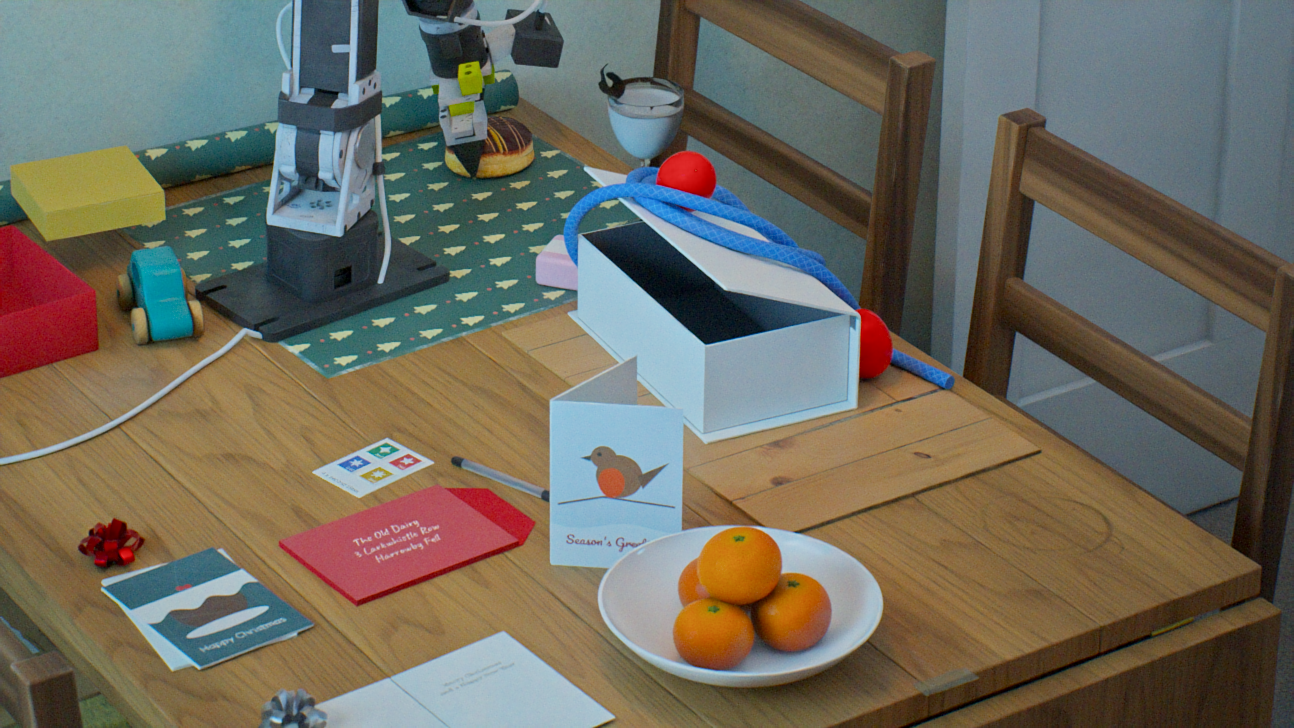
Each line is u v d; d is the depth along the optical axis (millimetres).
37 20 3506
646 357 3146
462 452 3048
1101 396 4285
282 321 3252
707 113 3709
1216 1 4189
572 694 2691
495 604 2819
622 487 2841
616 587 2773
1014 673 2755
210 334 3252
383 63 3751
